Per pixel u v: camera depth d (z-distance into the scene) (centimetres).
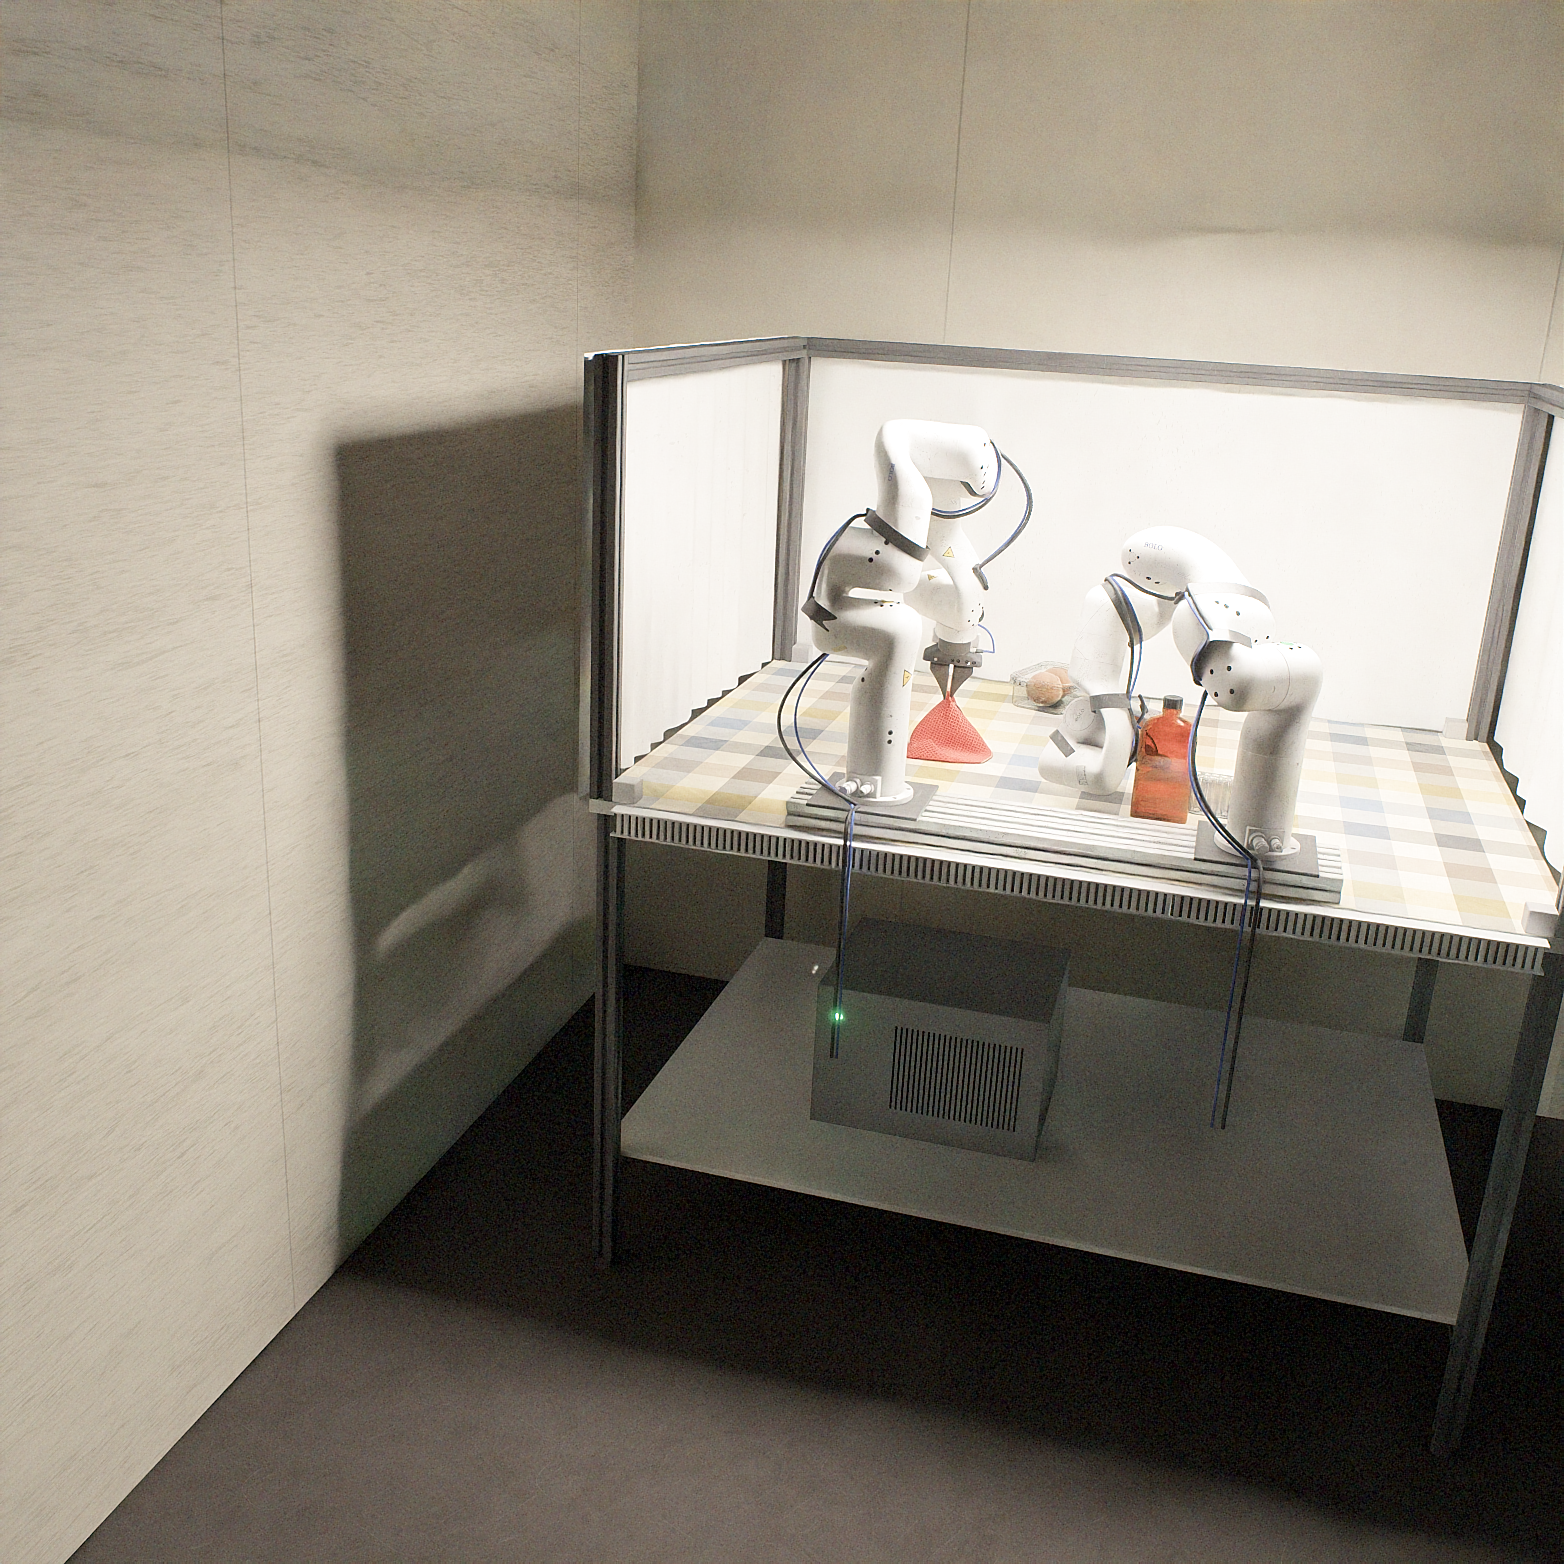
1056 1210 269.6
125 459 199.6
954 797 255.0
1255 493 321.0
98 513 196.0
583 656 251.4
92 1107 209.6
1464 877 241.2
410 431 269.0
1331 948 357.7
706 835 250.1
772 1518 230.7
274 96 219.5
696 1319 274.0
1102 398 324.1
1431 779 290.1
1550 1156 339.3
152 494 205.6
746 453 323.3
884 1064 286.9
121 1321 221.6
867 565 240.2
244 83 212.6
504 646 316.9
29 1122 197.9
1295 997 363.4
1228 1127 299.0
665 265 355.4
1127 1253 258.5
